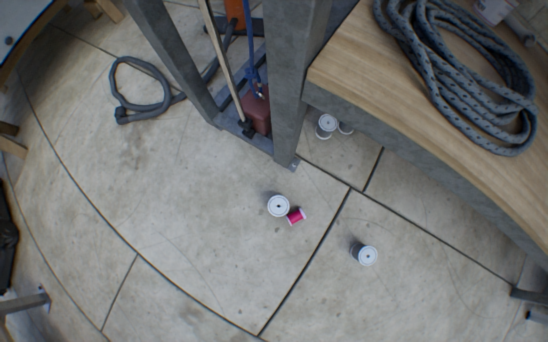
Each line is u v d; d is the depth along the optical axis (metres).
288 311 0.451
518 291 0.379
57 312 0.391
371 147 0.566
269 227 0.510
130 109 0.585
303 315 0.448
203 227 0.508
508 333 0.356
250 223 0.512
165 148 0.564
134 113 0.597
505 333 0.359
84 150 0.563
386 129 0.177
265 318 0.446
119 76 0.644
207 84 0.621
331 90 0.171
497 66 0.169
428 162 0.177
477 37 0.168
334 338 0.427
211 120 0.531
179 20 0.718
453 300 0.436
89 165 0.549
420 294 0.451
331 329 0.435
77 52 0.711
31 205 0.500
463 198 0.184
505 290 0.420
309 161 0.563
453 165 0.152
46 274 0.430
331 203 0.525
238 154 0.559
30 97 0.654
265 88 0.454
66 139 0.576
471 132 0.139
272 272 0.479
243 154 0.559
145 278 0.465
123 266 0.470
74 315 0.401
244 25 0.642
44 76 0.688
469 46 0.183
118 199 0.522
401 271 0.473
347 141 0.571
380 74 0.161
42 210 0.498
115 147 0.565
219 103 0.539
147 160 0.554
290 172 0.547
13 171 0.537
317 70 0.161
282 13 0.118
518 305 0.389
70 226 0.491
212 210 0.520
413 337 0.413
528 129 0.133
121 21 0.749
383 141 0.196
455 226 0.501
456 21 0.172
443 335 0.403
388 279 0.469
